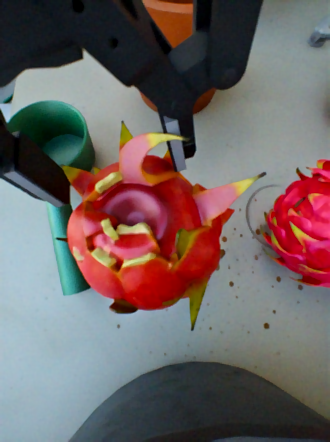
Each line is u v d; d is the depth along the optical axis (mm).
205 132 252
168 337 192
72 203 224
